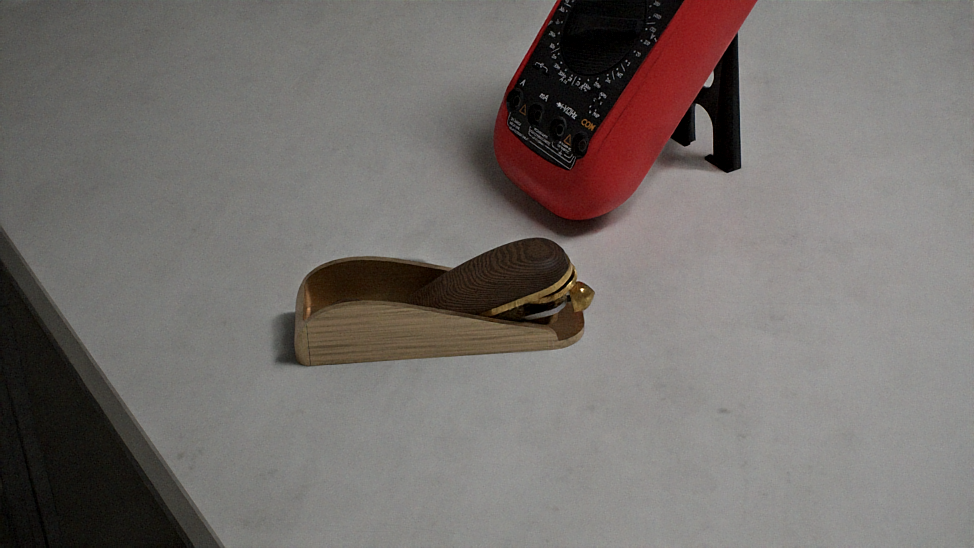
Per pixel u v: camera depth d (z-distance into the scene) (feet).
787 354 2.561
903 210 2.973
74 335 2.639
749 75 3.517
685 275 2.778
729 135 3.076
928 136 3.243
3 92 3.481
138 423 2.419
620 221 2.948
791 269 2.792
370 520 2.214
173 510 2.376
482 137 3.261
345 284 2.631
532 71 2.970
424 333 2.532
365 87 3.483
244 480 2.295
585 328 2.634
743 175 3.103
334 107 3.395
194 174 3.131
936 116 3.325
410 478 2.295
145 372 2.536
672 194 3.038
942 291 2.723
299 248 2.874
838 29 3.741
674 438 2.370
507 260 2.537
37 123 3.342
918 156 3.166
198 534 2.274
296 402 2.461
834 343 2.587
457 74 3.539
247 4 3.921
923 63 3.564
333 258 2.842
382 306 2.492
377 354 2.547
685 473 2.298
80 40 3.733
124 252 2.868
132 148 3.234
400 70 3.561
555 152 2.878
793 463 2.315
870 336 2.604
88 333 2.637
